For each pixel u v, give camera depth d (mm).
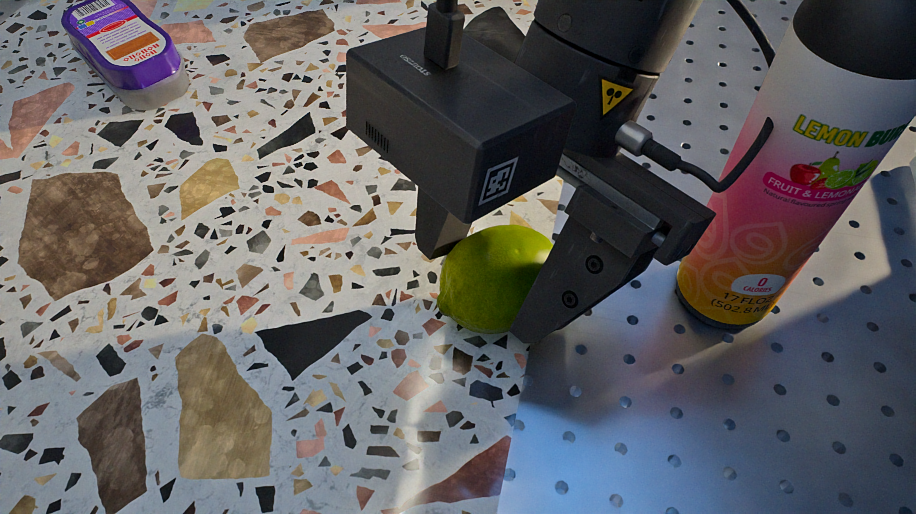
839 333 329
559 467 291
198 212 398
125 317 351
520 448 297
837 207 250
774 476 285
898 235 368
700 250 308
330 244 378
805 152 230
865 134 216
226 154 431
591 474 289
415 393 316
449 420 307
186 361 332
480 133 176
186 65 496
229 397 318
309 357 331
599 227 243
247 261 372
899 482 282
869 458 289
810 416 302
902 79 198
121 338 342
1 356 338
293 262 370
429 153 190
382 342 335
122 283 365
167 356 334
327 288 358
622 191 239
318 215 393
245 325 345
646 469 289
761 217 262
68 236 389
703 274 311
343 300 352
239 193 407
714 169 406
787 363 320
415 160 198
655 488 284
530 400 312
